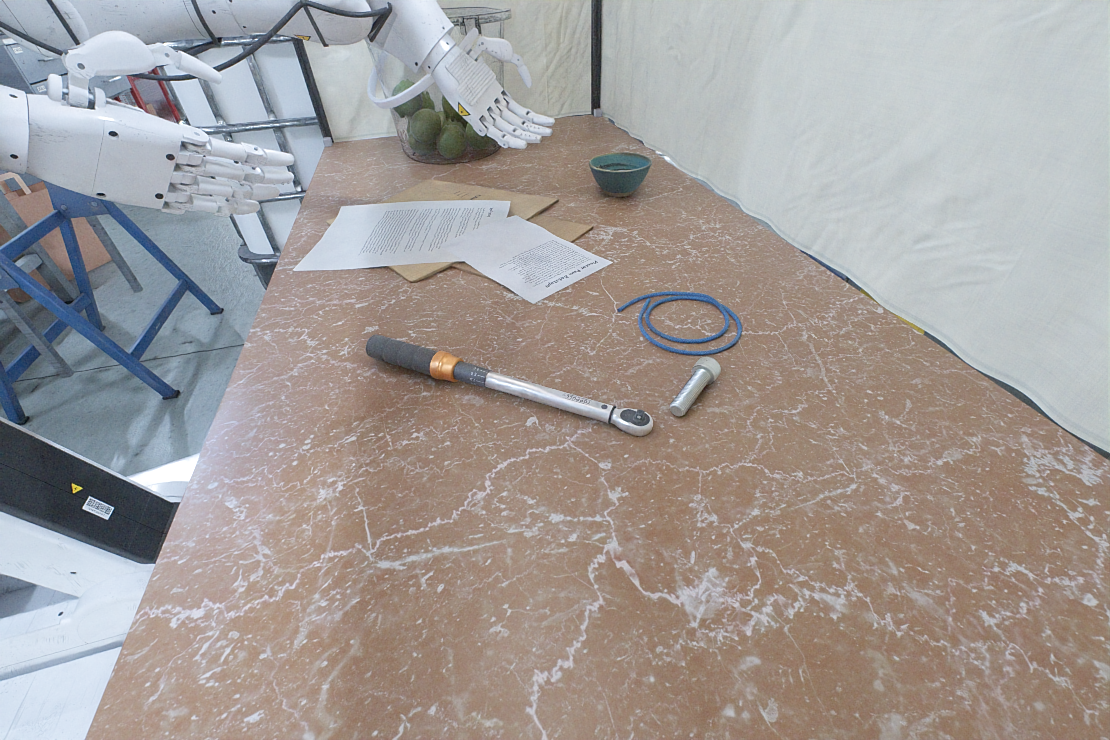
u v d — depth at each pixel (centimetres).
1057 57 38.5
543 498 39.0
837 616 31.2
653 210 83.1
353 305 63.3
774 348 52.6
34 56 281.1
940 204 49.1
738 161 81.4
